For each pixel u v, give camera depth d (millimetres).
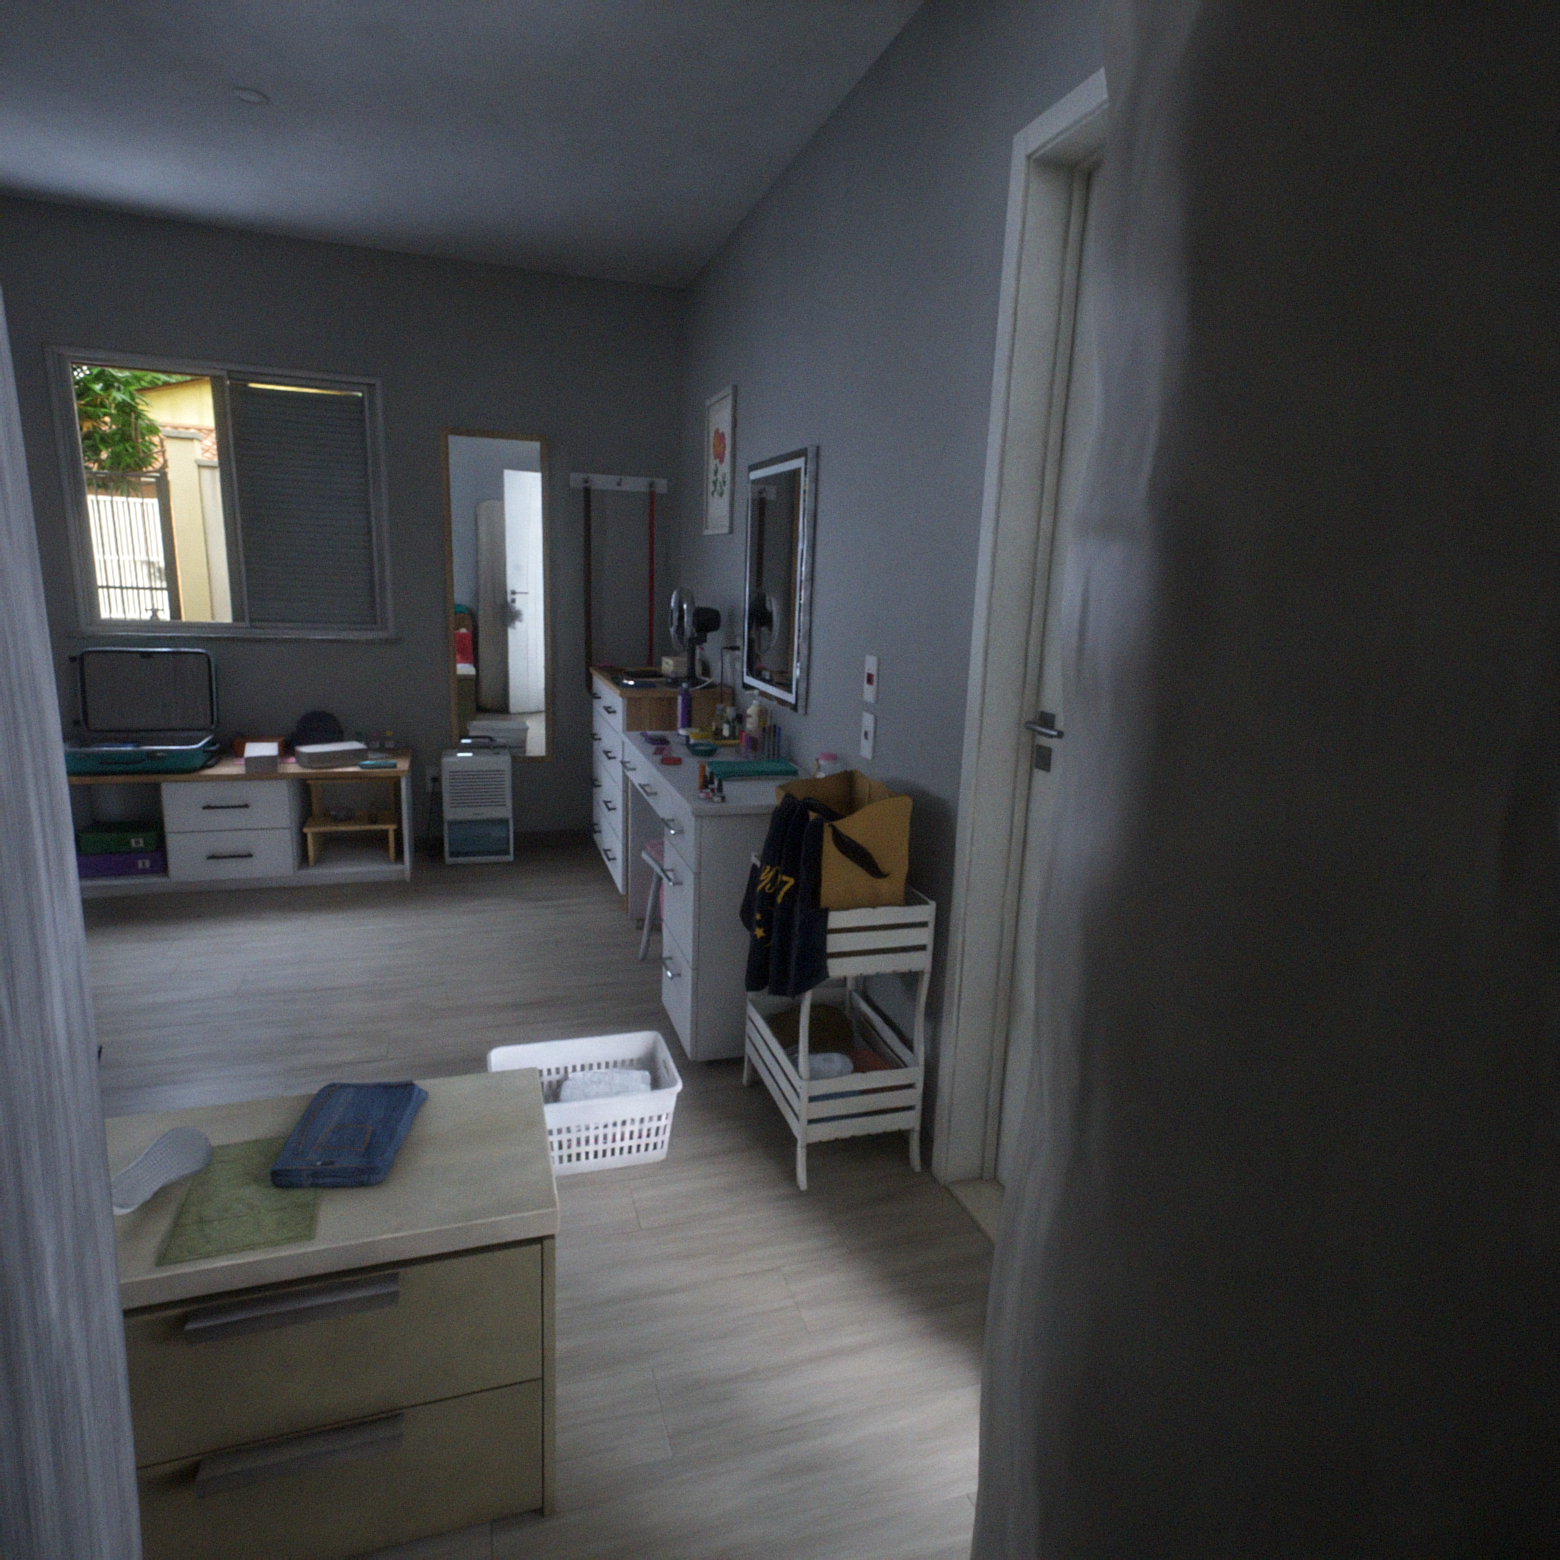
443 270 4261
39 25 2549
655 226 3741
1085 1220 314
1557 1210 293
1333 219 242
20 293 3875
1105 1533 313
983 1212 2186
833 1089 2251
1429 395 253
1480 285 250
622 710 3805
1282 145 243
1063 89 1750
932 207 2221
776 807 2464
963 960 2176
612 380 4547
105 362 4006
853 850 2160
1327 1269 294
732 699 3892
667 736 3637
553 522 4601
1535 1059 286
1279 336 250
